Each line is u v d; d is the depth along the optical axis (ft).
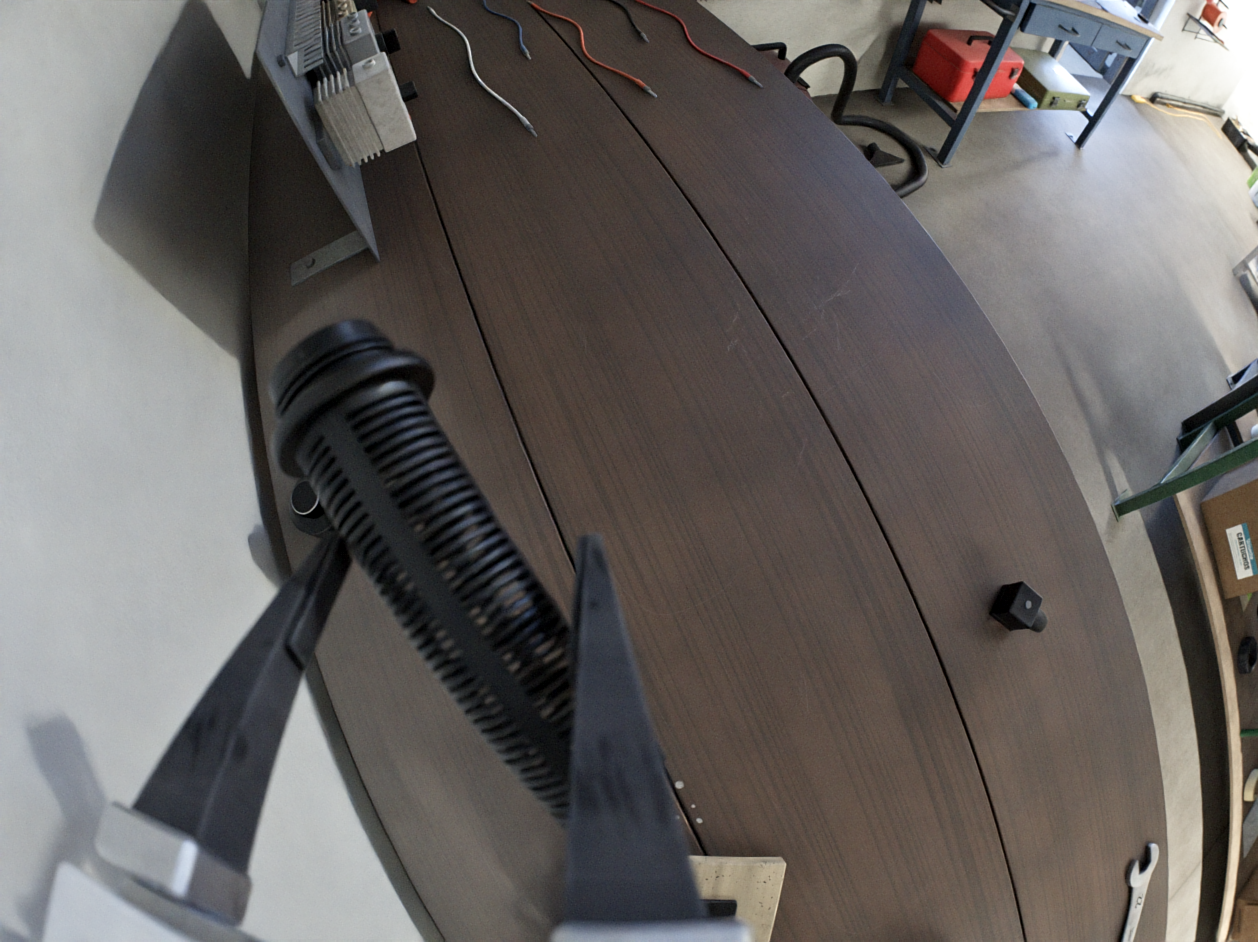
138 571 0.797
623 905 0.185
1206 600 3.064
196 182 1.418
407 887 1.156
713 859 1.081
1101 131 5.776
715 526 1.334
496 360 1.474
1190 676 3.451
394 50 1.336
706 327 1.484
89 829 0.397
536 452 1.398
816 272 1.532
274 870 0.753
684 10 1.993
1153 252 4.997
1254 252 4.309
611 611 0.328
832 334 1.473
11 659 0.400
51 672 0.477
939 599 1.260
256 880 0.688
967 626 1.236
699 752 1.185
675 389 1.435
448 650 0.337
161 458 0.992
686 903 0.184
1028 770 1.105
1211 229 5.300
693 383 1.439
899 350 1.456
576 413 1.424
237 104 1.893
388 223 1.637
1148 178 5.510
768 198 1.617
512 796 1.163
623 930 0.171
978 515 1.316
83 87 0.693
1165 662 3.546
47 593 0.529
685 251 1.559
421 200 1.659
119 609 0.703
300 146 1.809
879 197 1.623
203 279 1.393
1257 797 2.191
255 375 1.633
